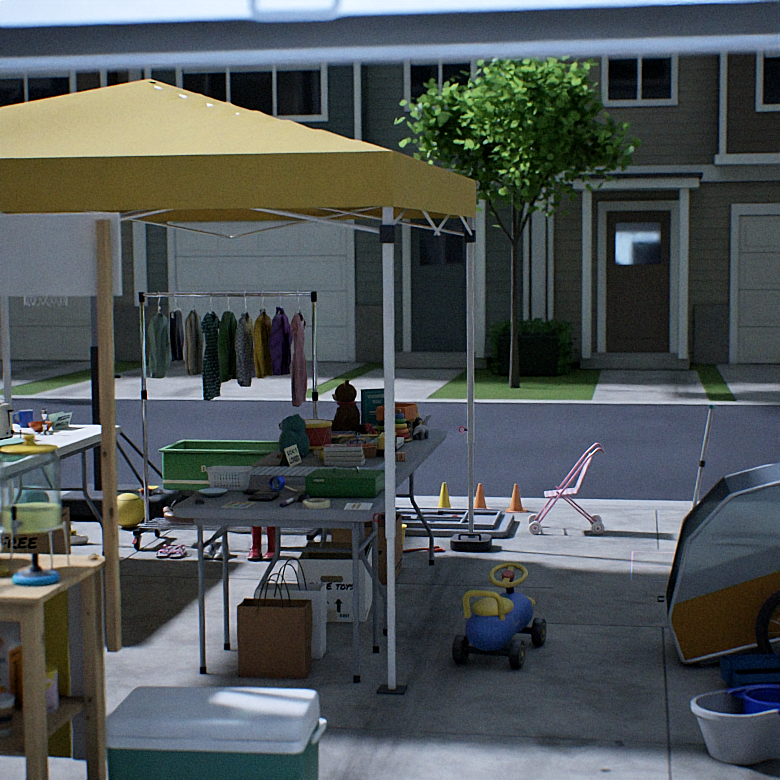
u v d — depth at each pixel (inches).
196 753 172.27
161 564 331.29
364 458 280.98
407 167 240.56
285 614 242.10
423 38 106.41
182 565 330.07
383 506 243.83
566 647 260.66
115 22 109.99
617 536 358.34
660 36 103.72
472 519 345.01
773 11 102.33
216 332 349.69
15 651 188.14
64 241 187.29
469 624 247.73
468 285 339.67
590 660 252.44
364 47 107.16
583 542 351.54
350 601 278.95
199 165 232.07
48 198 236.66
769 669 239.01
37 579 174.65
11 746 173.67
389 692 234.46
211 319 345.60
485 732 215.80
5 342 359.35
